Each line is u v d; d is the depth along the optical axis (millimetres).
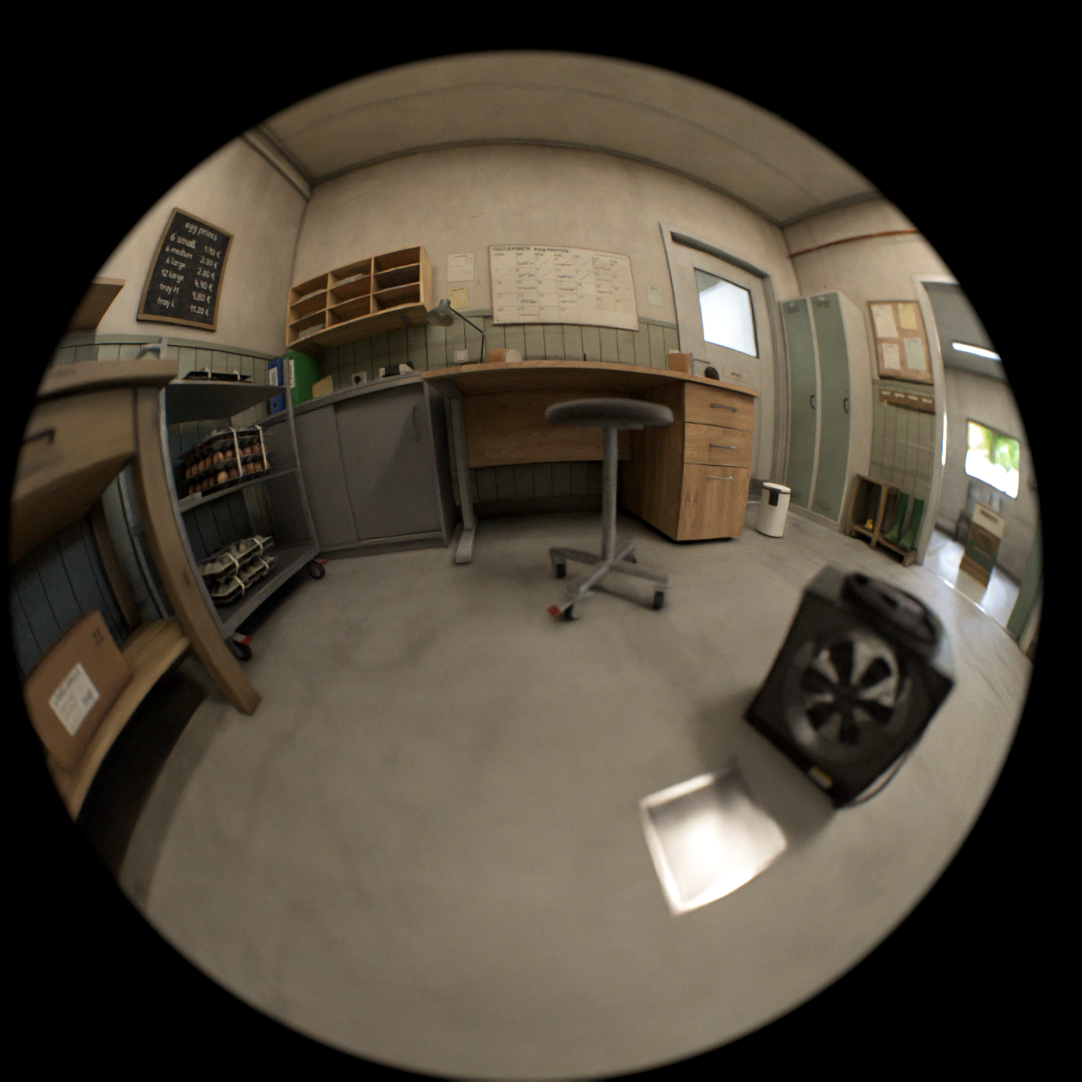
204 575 576
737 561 1029
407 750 442
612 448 720
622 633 717
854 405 908
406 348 1258
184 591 320
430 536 1308
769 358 1413
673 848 251
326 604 923
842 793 184
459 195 774
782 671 344
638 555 1139
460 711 530
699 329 1349
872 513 1154
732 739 393
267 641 714
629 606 823
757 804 264
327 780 359
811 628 298
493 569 1104
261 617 842
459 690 581
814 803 215
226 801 239
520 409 1340
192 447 514
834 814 174
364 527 1289
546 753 438
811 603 291
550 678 602
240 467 647
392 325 1120
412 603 911
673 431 1050
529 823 325
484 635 750
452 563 1178
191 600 338
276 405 1035
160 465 239
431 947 136
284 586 1077
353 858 241
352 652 691
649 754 409
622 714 497
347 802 329
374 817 315
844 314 615
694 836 257
